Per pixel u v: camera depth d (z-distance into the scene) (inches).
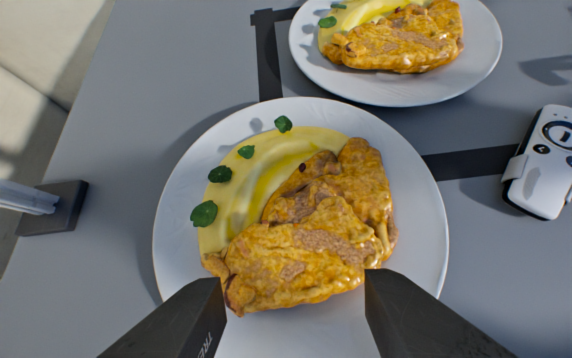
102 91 13.33
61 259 9.24
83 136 11.97
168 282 7.72
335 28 12.22
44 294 8.72
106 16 26.00
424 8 12.84
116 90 13.25
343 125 9.94
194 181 9.46
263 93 12.03
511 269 7.61
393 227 7.68
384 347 3.17
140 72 13.73
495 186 8.83
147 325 3.09
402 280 3.59
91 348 7.80
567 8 12.58
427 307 3.02
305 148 9.52
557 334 6.80
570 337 6.74
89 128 12.17
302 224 7.56
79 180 10.24
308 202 8.15
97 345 7.82
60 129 36.24
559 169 7.99
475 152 9.49
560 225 8.04
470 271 7.70
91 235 9.56
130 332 3.00
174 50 14.32
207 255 7.71
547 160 8.16
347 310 7.11
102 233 9.55
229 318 7.25
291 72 12.51
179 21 15.62
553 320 6.95
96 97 13.16
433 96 9.95
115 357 2.66
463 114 10.34
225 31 14.65
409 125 10.36
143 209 9.84
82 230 9.70
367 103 10.12
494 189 8.78
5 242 27.75
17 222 29.18
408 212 8.12
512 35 12.12
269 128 10.35
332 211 7.47
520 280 7.46
